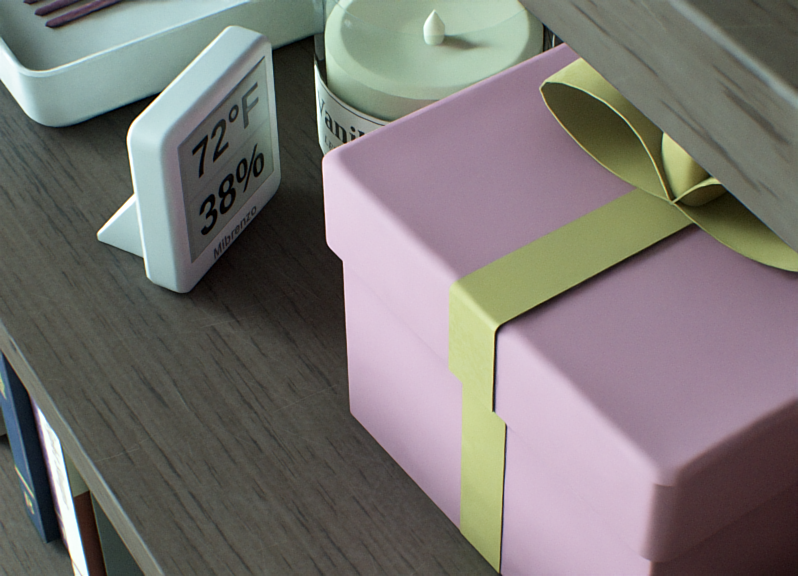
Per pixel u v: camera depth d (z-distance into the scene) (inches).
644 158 19.43
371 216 19.03
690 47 7.59
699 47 7.53
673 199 18.83
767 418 16.91
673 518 16.82
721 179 7.76
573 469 17.67
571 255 18.40
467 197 19.09
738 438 16.77
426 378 20.02
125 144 25.82
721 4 7.52
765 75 7.23
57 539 37.40
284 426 22.18
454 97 20.17
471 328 18.15
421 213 18.93
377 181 19.27
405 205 19.01
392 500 21.37
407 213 18.92
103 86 25.71
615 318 17.85
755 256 18.32
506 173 19.33
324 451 21.90
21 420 34.65
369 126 23.19
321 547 20.92
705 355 17.50
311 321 23.38
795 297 18.01
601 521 18.02
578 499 18.23
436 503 21.26
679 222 18.71
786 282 18.16
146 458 21.86
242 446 21.97
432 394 20.07
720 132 7.64
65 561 37.02
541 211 18.92
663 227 18.66
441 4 24.26
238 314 23.49
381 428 21.67
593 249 18.46
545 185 19.20
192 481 21.61
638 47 7.93
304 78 26.77
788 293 18.05
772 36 7.37
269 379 22.71
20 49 27.11
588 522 18.26
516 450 18.93
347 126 23.48
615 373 17.36
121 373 22.81
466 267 18.36
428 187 19.20
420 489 21.48
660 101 7.95
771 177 7.44
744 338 17.64
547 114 19.99
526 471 18.94
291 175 25.31
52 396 22.57
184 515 21.26
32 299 23.73
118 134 25.97
